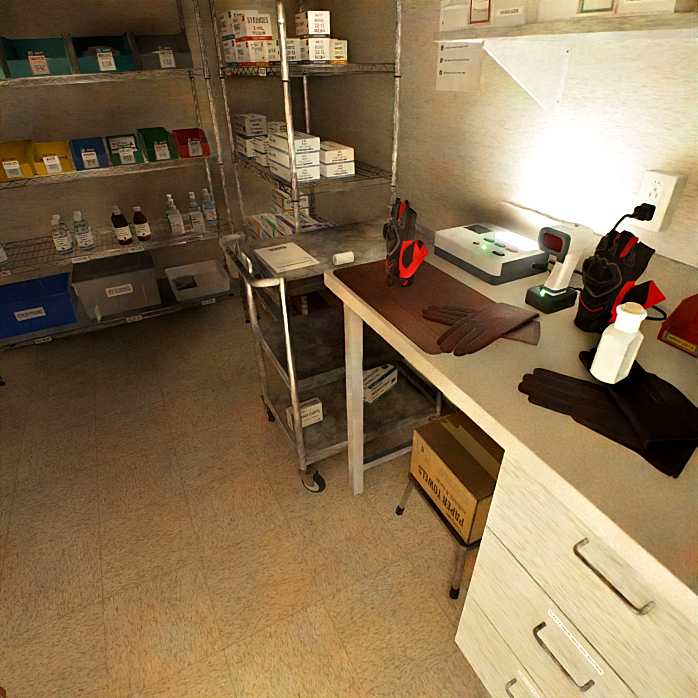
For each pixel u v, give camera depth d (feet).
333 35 6.304
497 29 2.676
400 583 4.444
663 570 1.533
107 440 6.227
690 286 2.921
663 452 1.918
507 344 2.755
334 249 4.724
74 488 5.518
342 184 7.348
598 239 3.440
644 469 1.899
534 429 2.125
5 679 3.740
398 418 5.723
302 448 4.991
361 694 3.646
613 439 2.031
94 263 7.965
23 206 7.516
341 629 4.087
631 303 2.113
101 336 8.635
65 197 7.743
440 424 4.390
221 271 9.018
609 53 3.032
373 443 6.088
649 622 1.803
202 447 6.086
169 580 4.507
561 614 2.317
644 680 1.904
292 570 4.583
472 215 4.757
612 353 2.177
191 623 4.149
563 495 1.893
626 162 3.145
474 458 4.008
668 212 2.918
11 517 5.159
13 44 6.179
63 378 7.492
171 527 5.034
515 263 3.409
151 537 4.928
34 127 7.059
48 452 6.045
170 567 4.627
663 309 3.092
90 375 7.550
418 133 5.196
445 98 4.629
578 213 3.610
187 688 3.697
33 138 7.123
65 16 6.564
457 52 4.295
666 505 1.742
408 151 5.469
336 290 3.612
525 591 2.563
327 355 5.006
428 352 2.675
